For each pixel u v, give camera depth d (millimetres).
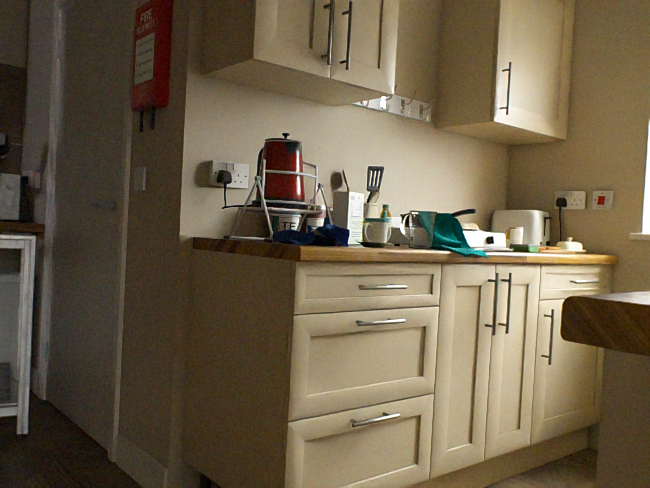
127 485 2183
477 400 2170
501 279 2221
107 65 2587
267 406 1705
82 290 2756
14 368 3173
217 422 1912
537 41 2768
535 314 2383
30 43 3545
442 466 2063
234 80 2093
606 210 2805
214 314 1943
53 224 3117
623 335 492
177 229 2046
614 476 495
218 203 2122
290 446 1643
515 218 2927
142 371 2233
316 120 2379
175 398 2056
